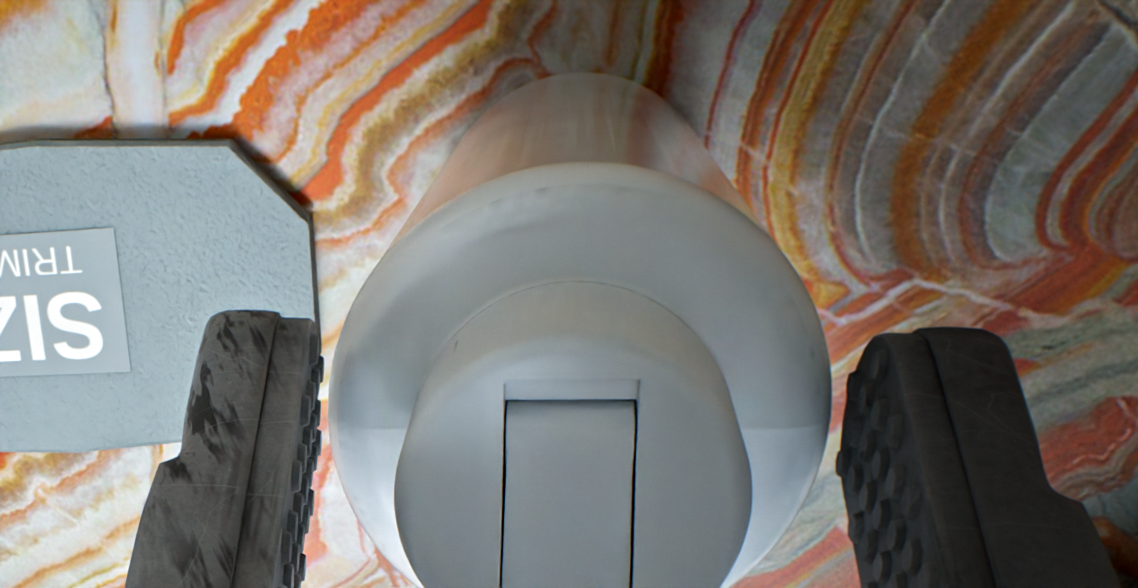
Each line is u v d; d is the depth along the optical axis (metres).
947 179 0.255
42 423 0.309
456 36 0.265
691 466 0.116
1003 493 0.112
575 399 0.117
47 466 0.319
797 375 0.134
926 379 0.122
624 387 0.115
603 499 0.119
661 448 0.116
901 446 0.121
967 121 0.250
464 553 0.124
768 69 0.255
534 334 0.117
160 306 0.292
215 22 0.274
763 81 0.255
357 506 0.151
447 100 0.269
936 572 0.111
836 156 0.257
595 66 0.261
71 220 0.289
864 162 0.257
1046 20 0.242
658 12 0.255
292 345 0.132
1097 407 0.263
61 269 0.294
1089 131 0.246
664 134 0.174
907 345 0.125
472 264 0.137
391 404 0.144
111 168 0.283
